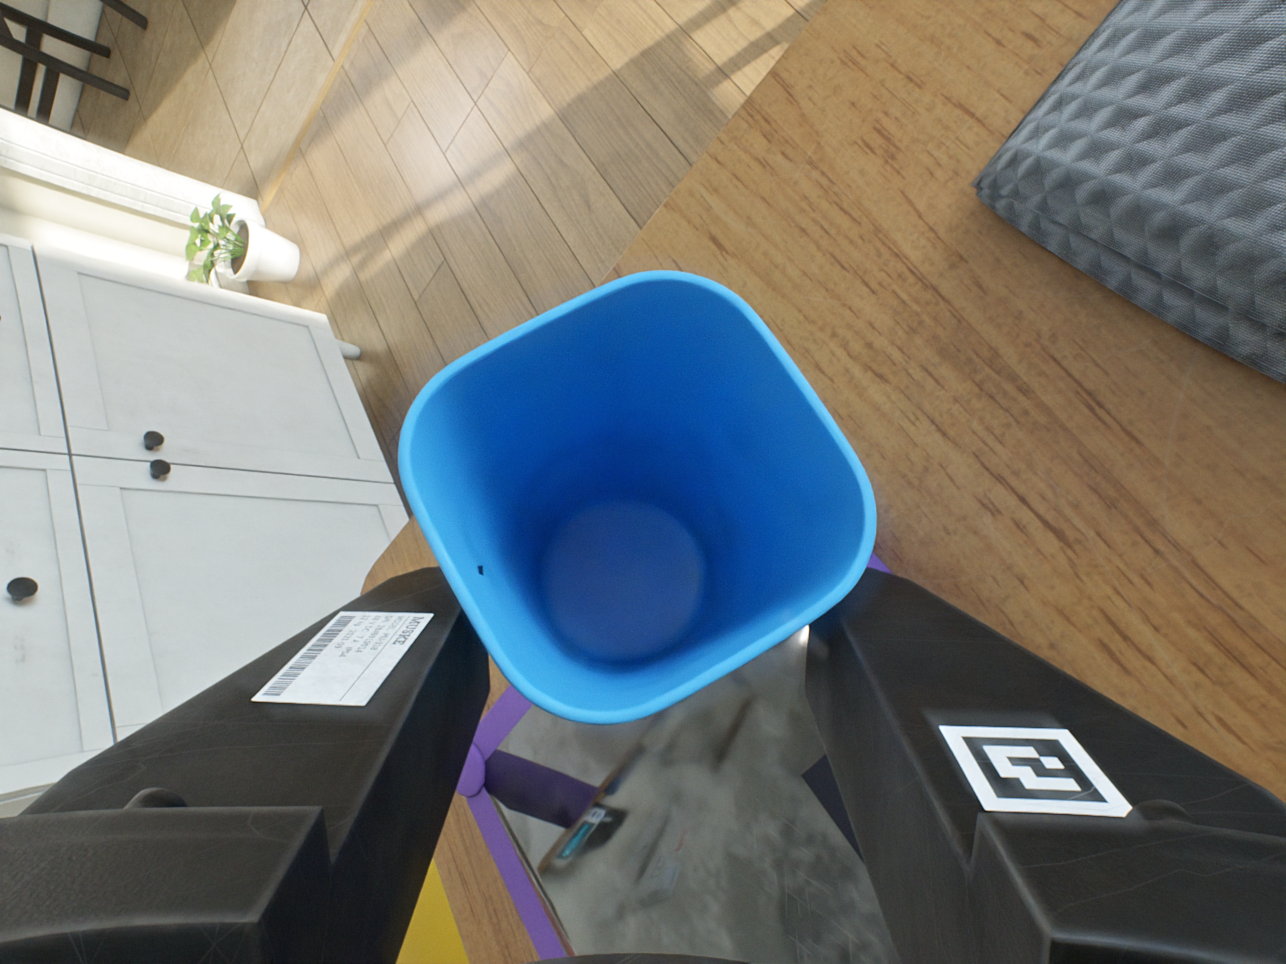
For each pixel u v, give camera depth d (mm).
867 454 234
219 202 2035
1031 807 80
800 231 254
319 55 2145
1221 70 171
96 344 1356
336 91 2066
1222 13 174
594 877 268
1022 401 207
